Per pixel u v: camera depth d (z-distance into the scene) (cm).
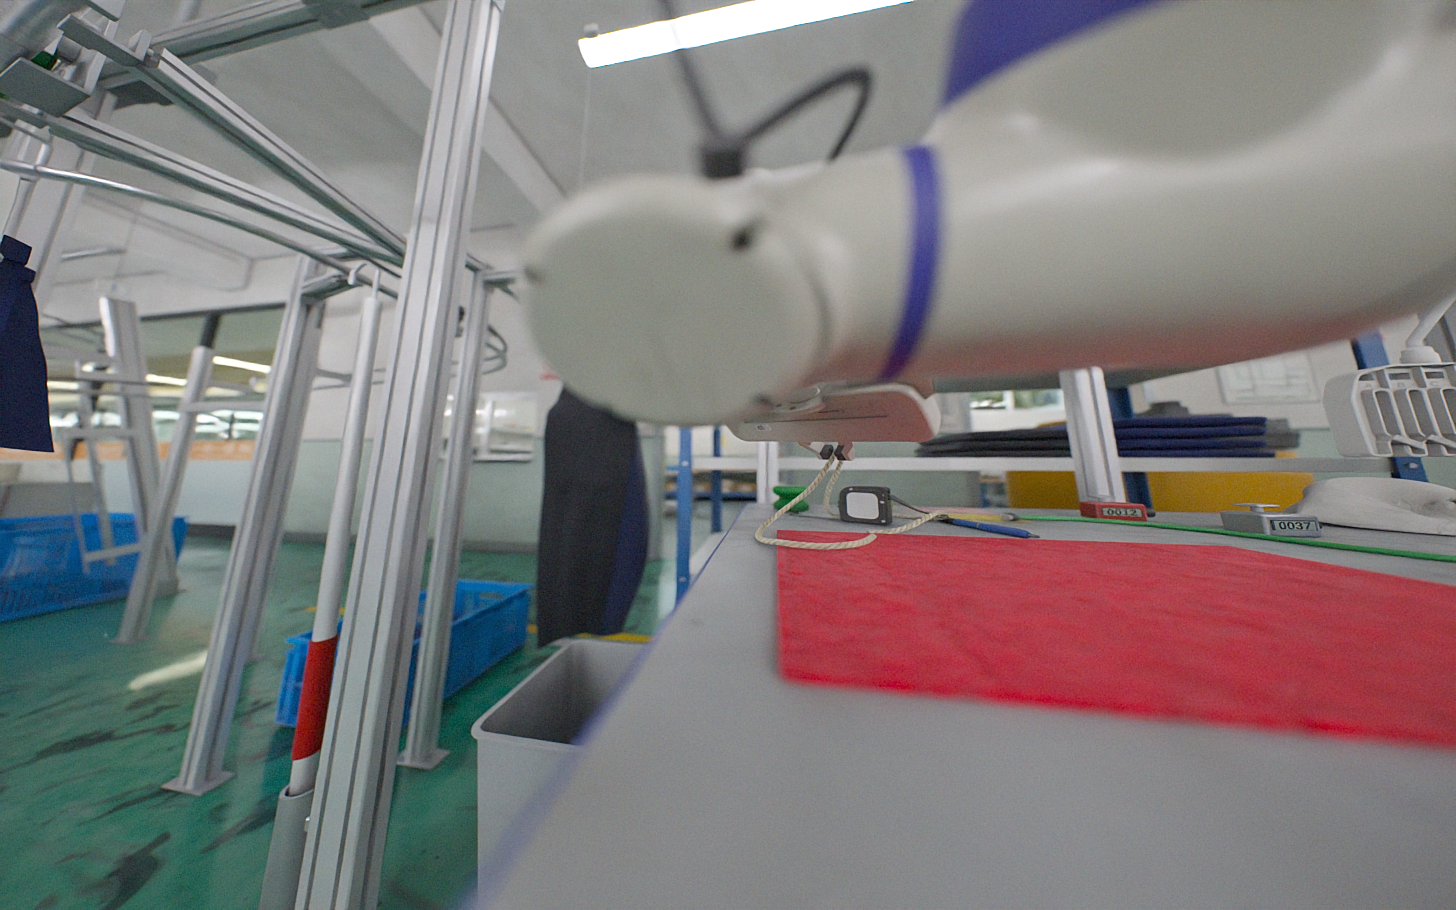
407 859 57.8
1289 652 12.5
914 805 7.1
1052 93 7.7
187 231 319.2
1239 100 6.7
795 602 16.9
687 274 8.7
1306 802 7.2
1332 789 7.5
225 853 58.6
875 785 7.6
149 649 122.8
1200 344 9.7
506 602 119.7
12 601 152.1
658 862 6.1
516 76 190.8
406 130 221.9
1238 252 7.7
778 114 8.4
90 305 398.3
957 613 15.7
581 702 66.4
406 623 49.4
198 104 42.6
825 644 13.0
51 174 55.8
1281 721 9.2
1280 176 7.1
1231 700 9.9
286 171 52.9
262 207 60.7
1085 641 13.3
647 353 10.7
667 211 7.7
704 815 6.9
